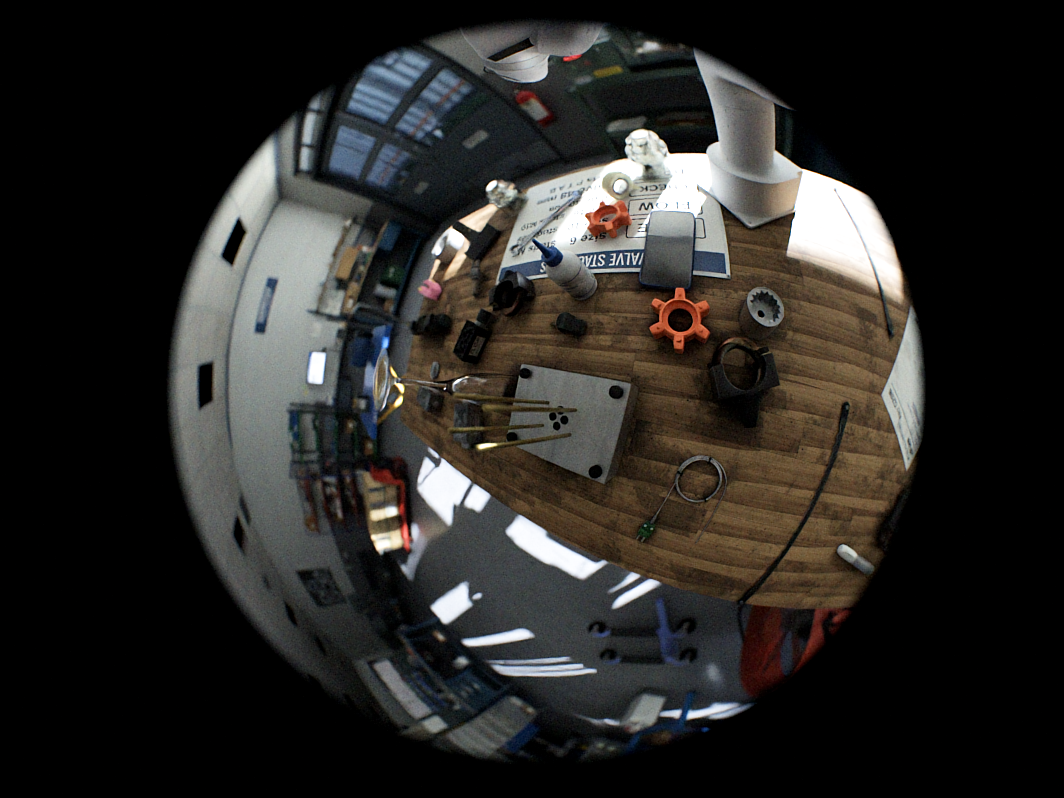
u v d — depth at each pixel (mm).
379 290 2848
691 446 228
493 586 1574
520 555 1420
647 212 263
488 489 414
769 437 171
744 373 196
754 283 182
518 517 1453
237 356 1100
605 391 252
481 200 2220
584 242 328
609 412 247
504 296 398
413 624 3620
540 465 348
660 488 244
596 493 292
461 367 489
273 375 1777
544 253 240
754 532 160
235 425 1122
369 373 1461
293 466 2143
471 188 2054
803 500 126
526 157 1500
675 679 485
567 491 318
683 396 239
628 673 717
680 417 240
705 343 226
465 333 425
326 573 2283
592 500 294
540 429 299
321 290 2205
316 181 958
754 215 157
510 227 447
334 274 2304
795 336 152
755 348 170
